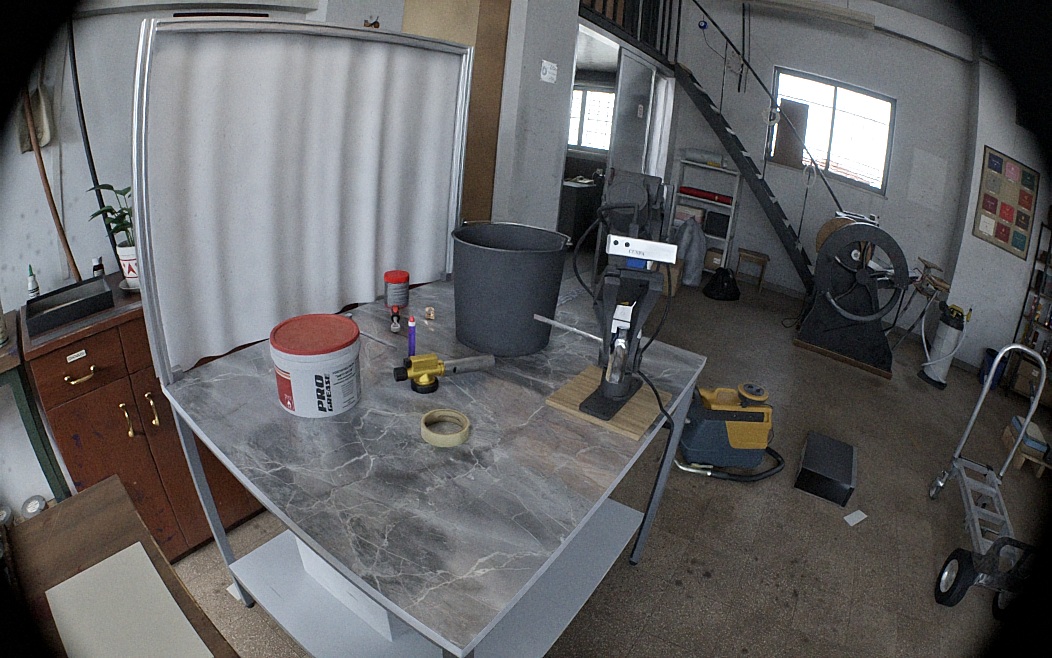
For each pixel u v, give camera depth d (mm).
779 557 1696
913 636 1207
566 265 5163
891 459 2321
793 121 4590
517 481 824
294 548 1310
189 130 851
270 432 859
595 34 3271
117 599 300
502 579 630
